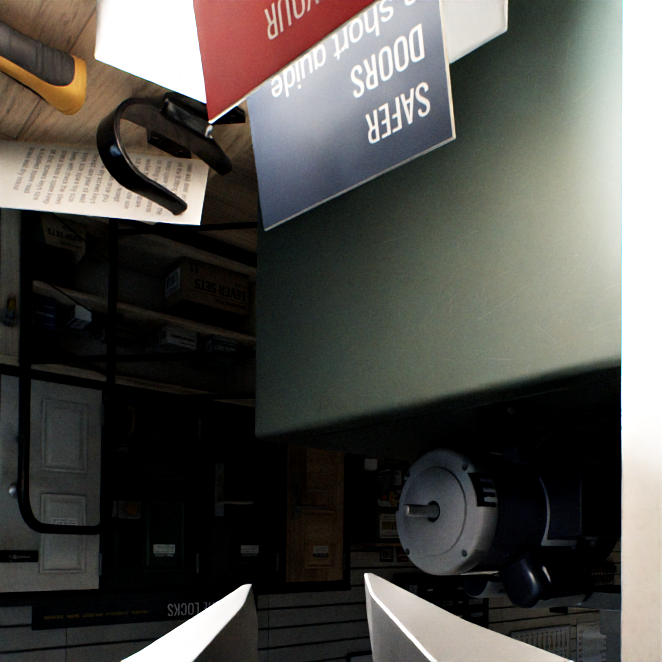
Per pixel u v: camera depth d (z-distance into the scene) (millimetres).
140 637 2946
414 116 229
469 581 977
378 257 691
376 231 695
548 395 594
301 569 3059
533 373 548
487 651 87
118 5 403
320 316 764
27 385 1844
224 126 599
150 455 2573
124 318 2663
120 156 532
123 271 2889
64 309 2567
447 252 620
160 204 581
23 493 1836
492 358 579
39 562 2304
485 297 586
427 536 862
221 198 2497
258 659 3358
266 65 236
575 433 790
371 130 242
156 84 545
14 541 2252
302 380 787
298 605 3526
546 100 543
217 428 2772
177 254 2755
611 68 501
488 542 813
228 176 2347
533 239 550
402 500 909
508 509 820
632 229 403
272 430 834
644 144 399
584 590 915
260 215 863
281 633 3452
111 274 2321
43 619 2310
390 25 229
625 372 405
